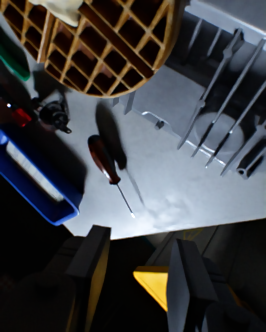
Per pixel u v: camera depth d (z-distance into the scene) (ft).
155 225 1.394
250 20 0.503
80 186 1.587
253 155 0.798
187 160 0.996
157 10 0.544
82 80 0.812
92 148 1.144
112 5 0.595
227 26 0.566
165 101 0.796
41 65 1.120
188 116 0.784
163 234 6.177
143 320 11.152
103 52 0.672
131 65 0.650
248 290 2.709
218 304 0.194
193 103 0.749
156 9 0.545
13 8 0.779
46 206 1.921
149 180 1.193
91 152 1.158
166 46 0.571
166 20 0.549
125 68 0.664
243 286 2.690
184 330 0.209
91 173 1.428
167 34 0.549
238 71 0.656
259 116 0.671
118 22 0.593
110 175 1.218
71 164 1.487
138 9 0.562
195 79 0.706
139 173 1.202
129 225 1.548
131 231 1.579
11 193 10.493
